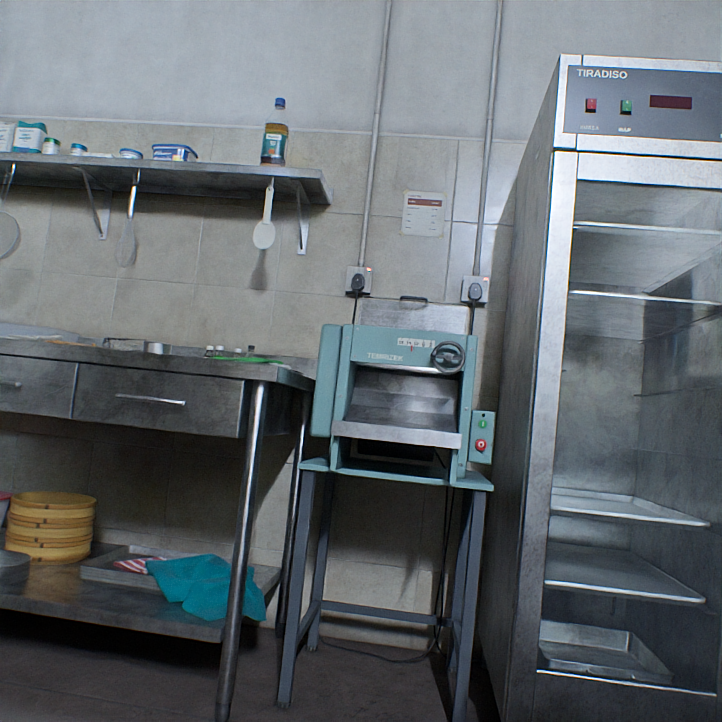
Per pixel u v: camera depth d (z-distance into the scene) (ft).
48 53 7.967
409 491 6.958
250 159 7.517
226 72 7.676
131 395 4.827
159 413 4.932
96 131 7.770
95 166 7.128
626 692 4.385
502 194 7.153
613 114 4.764
